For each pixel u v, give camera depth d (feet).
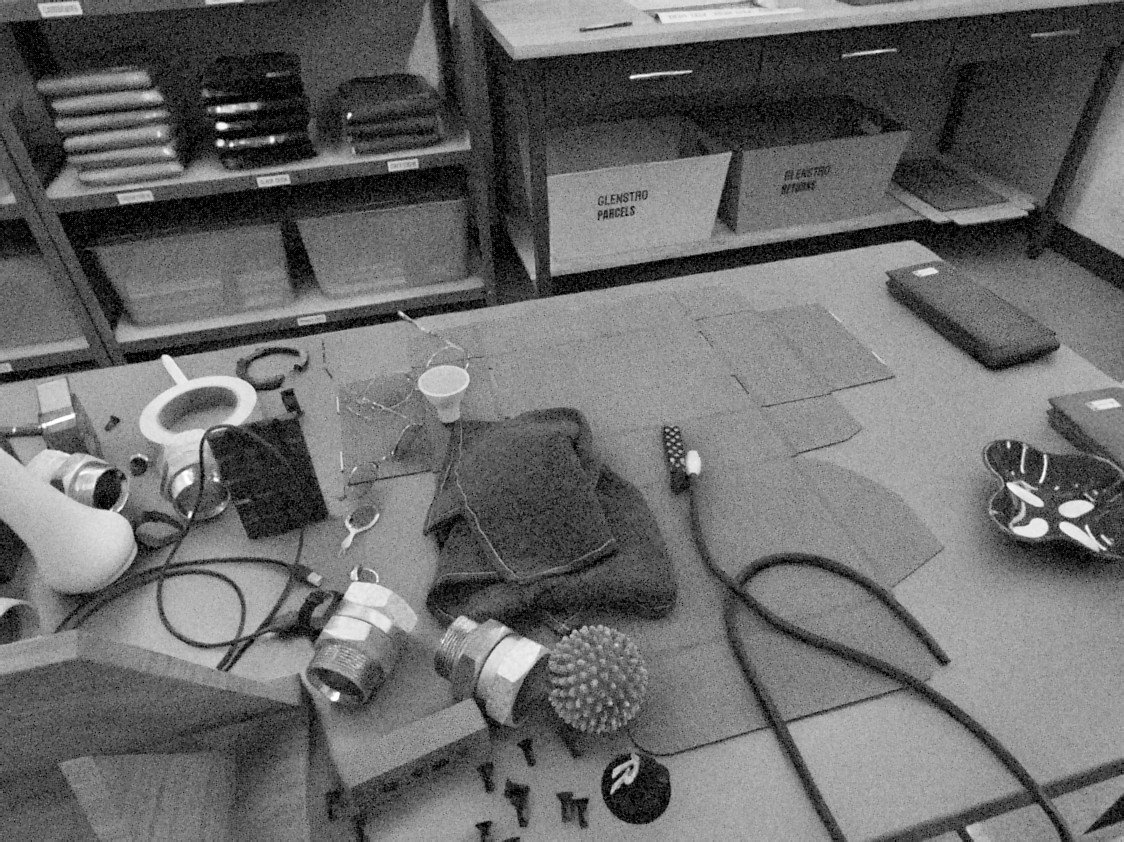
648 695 1.751
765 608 1.887
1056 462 2.203
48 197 6.528
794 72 6.843
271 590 2.025
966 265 9.047
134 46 6.925
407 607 1.816
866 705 1.729
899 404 2.572
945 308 2.895
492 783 1.594
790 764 1.629
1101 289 8.543
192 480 2.124
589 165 8.727
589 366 2.771
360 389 2.696
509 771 1.632
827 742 1.664
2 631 1.876
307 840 1.508
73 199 6.544
